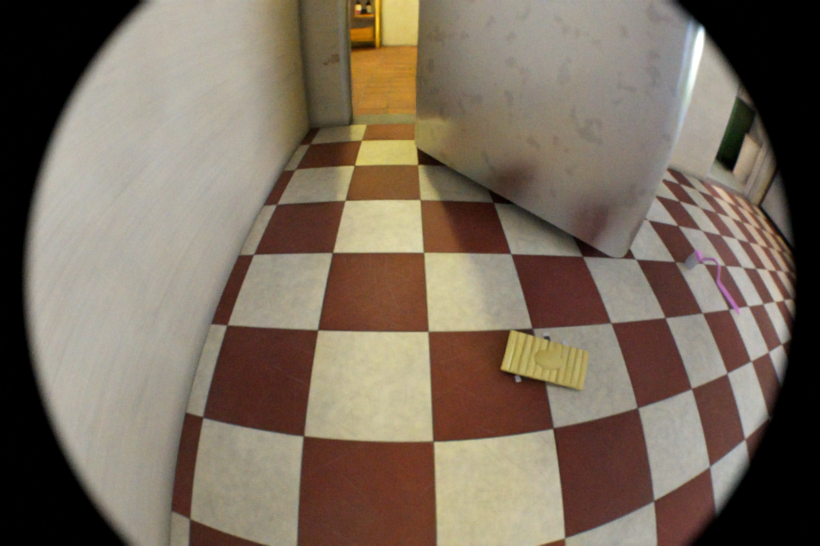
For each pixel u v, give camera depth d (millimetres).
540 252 716
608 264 698
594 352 536
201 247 528
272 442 422
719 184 1322
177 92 358
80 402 188
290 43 807
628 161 495
